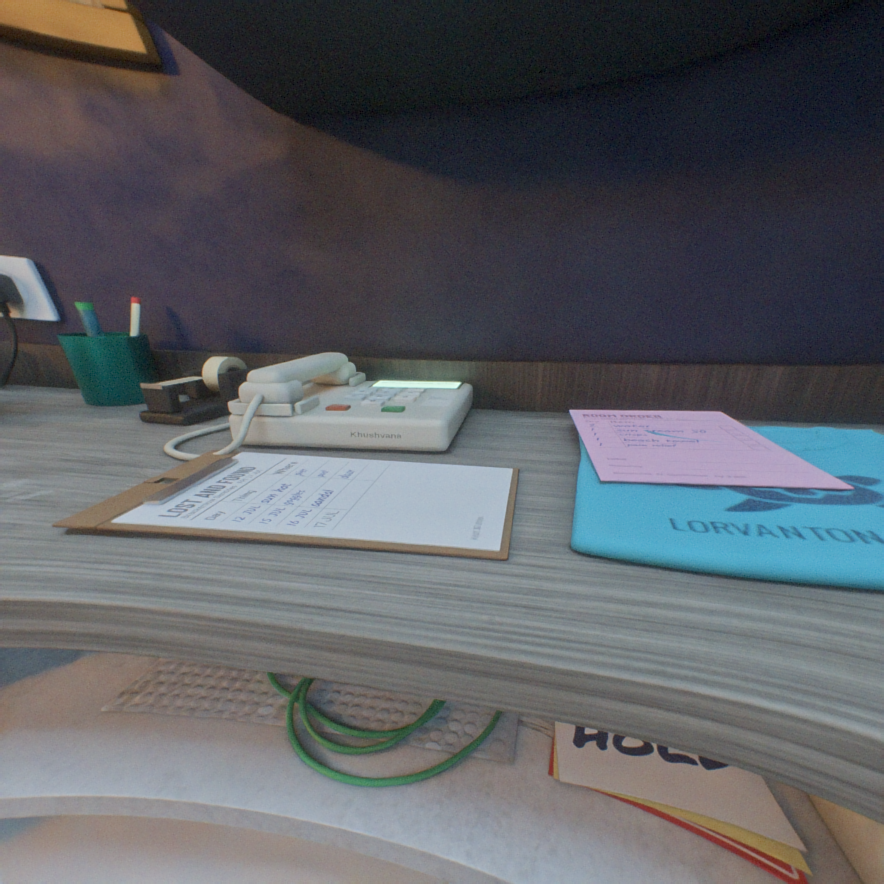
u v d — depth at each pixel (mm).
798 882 340
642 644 220
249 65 489
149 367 675
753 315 556
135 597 256
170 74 599
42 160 666
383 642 224
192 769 386
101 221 679
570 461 447
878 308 534
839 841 358
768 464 380
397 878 465
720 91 502
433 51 447
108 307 726
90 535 320
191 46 477
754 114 502
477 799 357
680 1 421
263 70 494
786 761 199
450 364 630
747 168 514
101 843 512
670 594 254
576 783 364
